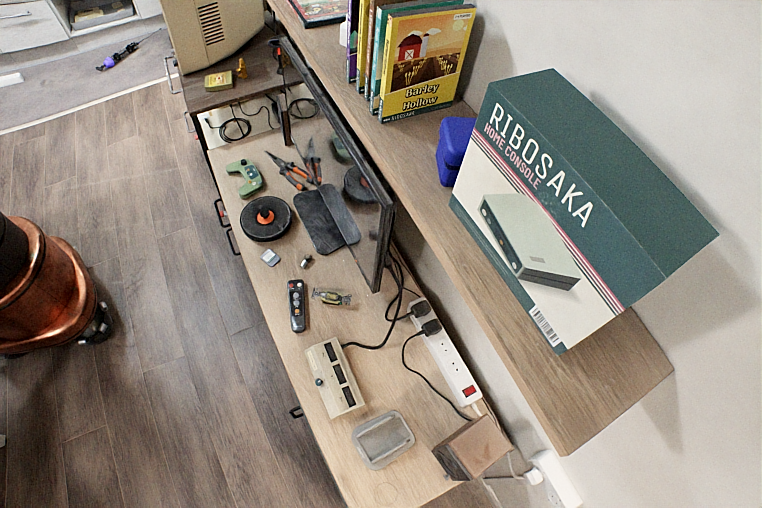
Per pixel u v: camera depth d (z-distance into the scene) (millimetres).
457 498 1341
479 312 497
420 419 996
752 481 413
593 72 440
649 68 372
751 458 405
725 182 343
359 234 994
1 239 1039
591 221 347
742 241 346
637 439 578
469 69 656
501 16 536
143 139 2093
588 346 481
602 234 340
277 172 1363
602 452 675
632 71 392
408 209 585
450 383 1028
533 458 867
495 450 813
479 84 649
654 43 356
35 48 2341
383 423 976
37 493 1202
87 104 2223
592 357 474
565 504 785
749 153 314
